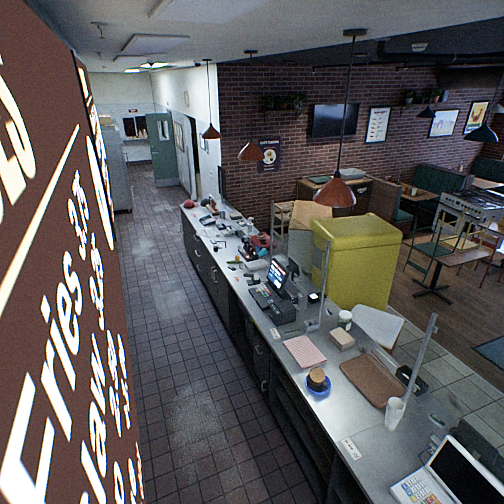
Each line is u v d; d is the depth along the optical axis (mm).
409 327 4103
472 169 7892
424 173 7057
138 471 459
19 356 135
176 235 6565
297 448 2651
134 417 552
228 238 4326
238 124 5280
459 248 4302
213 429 2924
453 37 2069
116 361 459
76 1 1039
